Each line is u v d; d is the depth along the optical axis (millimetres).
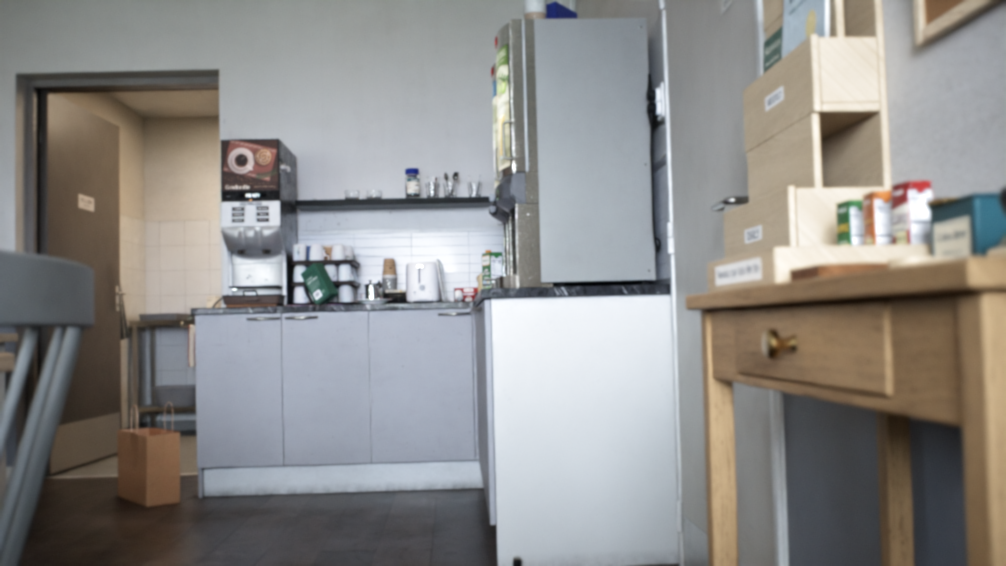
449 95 5296
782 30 1808
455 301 4836
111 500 4551
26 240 5288
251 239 4653
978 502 677
